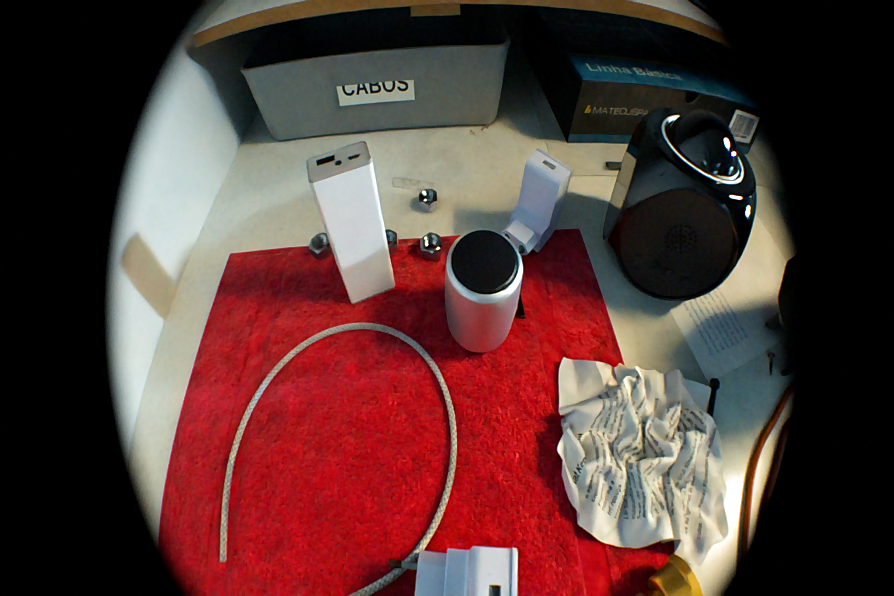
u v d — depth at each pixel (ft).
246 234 1.091
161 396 0.795
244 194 1.199
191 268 1.018
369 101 1.267
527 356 0.854
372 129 1.371
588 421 0.713
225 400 0.784
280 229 1.100
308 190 1.200
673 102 1.229
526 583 0.610
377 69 1.184
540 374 0.829
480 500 0.687
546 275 0.986
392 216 1.128
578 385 0.808
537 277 0.982
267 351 0.855
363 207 0.728
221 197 1.195
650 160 0.759
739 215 0.679
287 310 0.920
